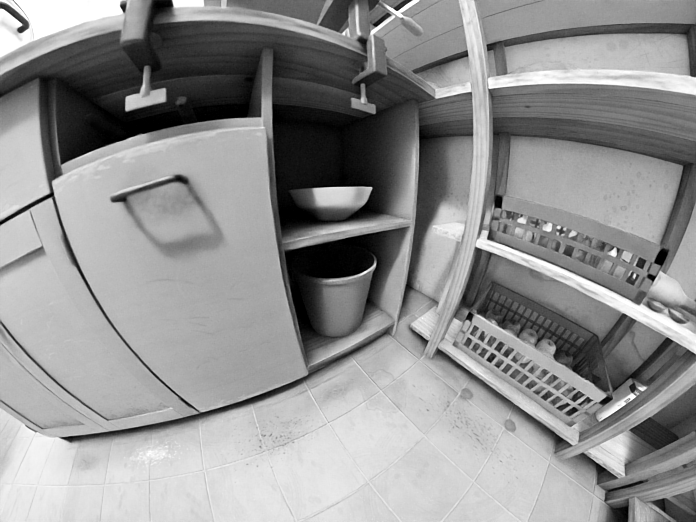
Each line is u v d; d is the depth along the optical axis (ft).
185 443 0.801
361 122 1.656
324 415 1.337
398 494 0.630
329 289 1.511
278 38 0.403
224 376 1.002
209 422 1.077
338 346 1.797
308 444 1.064
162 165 0.452
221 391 1.027
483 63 0.511
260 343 1.083
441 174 2.201
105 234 0.371
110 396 0.458
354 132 1.813
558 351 0.958
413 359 1.887
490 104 0.678
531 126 0.781
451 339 1.721
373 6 0.424
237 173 0.664
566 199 0.867
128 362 0.545
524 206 0.801
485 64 0.508
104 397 0.422
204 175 0.583
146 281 0.561
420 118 1.441
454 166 1.975
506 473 0.489
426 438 1.029
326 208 1.307
